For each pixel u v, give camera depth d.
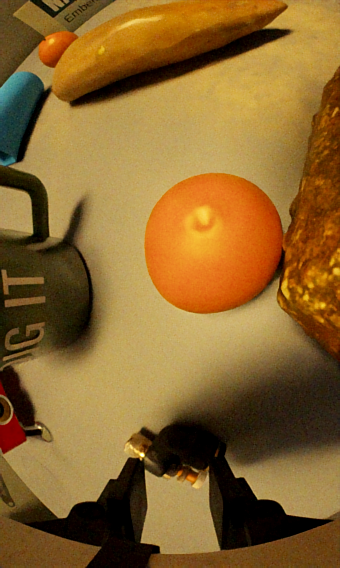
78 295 0.121
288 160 0.095
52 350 0.118
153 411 0.126
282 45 0.082
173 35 0.071
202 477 0.106
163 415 0.124
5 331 0.076
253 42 0.088
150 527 0.142
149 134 0.116
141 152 0.118
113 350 0.132
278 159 0.096
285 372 0.102
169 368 0.121
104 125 0.126
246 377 0.108
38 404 0.166
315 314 0.055
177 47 0.081
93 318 0.135
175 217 0.060
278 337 0.102
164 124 0.113
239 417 0.110
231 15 0.060
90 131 0.130
